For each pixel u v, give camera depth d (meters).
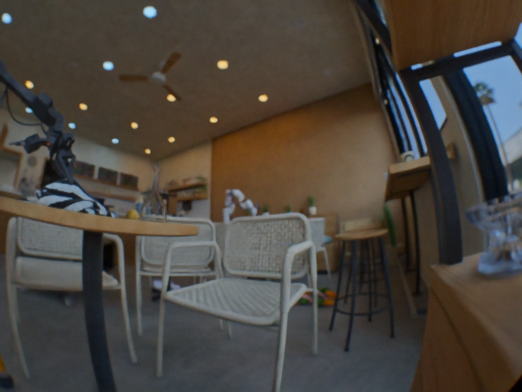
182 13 2.105
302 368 0.600
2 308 0.521
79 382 0.333
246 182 4.412
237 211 4.347
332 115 3.552
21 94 0.378
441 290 0.119
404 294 1.111
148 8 1.968
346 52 2.613
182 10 2.064
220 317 0.536
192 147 5.983
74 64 2.564
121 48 2.506
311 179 3.512
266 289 0.842
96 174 5.359
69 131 4.780
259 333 1.025
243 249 1.079
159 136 5.328
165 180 6.465
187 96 3.745
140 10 1.980
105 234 0.984
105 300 1.317
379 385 0.334
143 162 6.781
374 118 3.015
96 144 5.545
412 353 0.429
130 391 0.391
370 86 3.165
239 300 0.718
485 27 0.119
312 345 0.796
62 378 0.308
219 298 0.742
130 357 0.635
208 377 0.574
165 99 3.797
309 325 1.056
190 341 0.907
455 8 0.123
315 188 3.418
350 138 3.230
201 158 5.583
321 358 0.652
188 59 2.863
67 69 2.672
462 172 0.532
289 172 3.832
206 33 2.427
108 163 5.750
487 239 0.325
